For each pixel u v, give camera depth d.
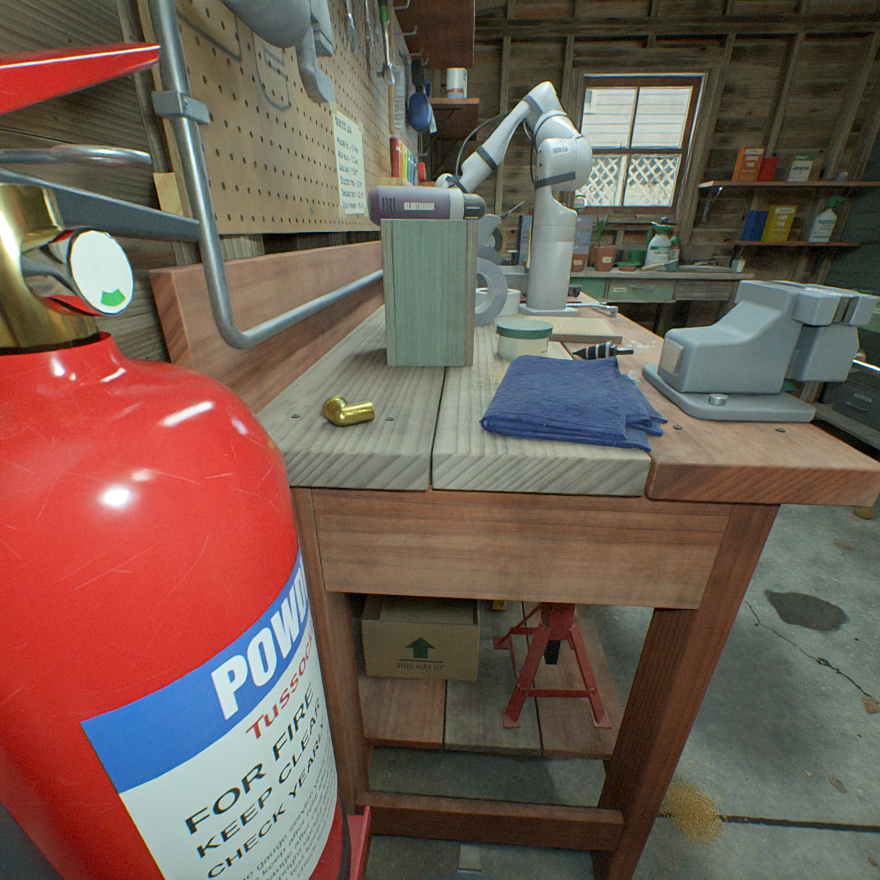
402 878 0.819
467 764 0.993
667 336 0.540
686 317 3.083
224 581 0.158
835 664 1.229
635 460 0.389
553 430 0.414
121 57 0.172
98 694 0.140
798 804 0.928
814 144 2.747
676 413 0.484
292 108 0.547
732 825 0.895
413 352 0.632
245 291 0.452
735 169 2.656
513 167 2.888
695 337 0.499
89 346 0.153
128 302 0.156
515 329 0.648
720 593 0.480
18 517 0.122
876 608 1.413
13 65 0.133
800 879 0.821
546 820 0.692
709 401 0.472
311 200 0.622
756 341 0.470
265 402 0.505
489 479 0.405
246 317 0.456
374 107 0.997
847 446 0.412
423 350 0.632
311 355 0.650
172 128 0.330
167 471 0.144
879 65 2.569
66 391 0.146
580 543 0.462
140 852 0.174
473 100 1.887
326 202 0.687
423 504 0.453
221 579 0.157
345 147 0.777
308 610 0.234
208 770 0.176
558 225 0.929
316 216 0.644
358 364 0.648
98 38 0.405
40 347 0.145
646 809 0.663
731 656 1.250
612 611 1.394
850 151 2.749
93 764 0.149
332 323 0.747
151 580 0.137
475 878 0.508
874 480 0.379
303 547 0.486
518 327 0.659
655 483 0.393
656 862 0.842
